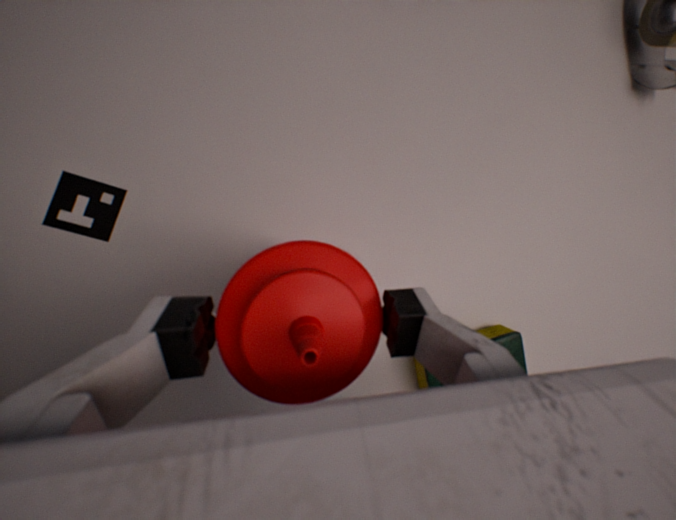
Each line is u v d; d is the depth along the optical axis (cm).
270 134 24.1
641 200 35.6
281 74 24.3
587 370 6.5
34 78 20.0
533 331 31.2
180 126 22.4
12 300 19.7
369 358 10.1
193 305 8.1
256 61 23.8
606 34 34.1
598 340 33.7
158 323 7.3
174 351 7.5
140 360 6.9
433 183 28.1
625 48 34.9
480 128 29.5
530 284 31.1
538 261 31.4
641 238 35.6
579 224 32.9
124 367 6.5
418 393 5.5
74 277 20.6
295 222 24.6
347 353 8.8
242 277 9.0
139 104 21.6
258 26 23.9
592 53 33.5
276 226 24.2
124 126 21.4
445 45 28.4
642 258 35.6
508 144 30.4
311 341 6.7
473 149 29.3
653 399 5.9
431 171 28.0
